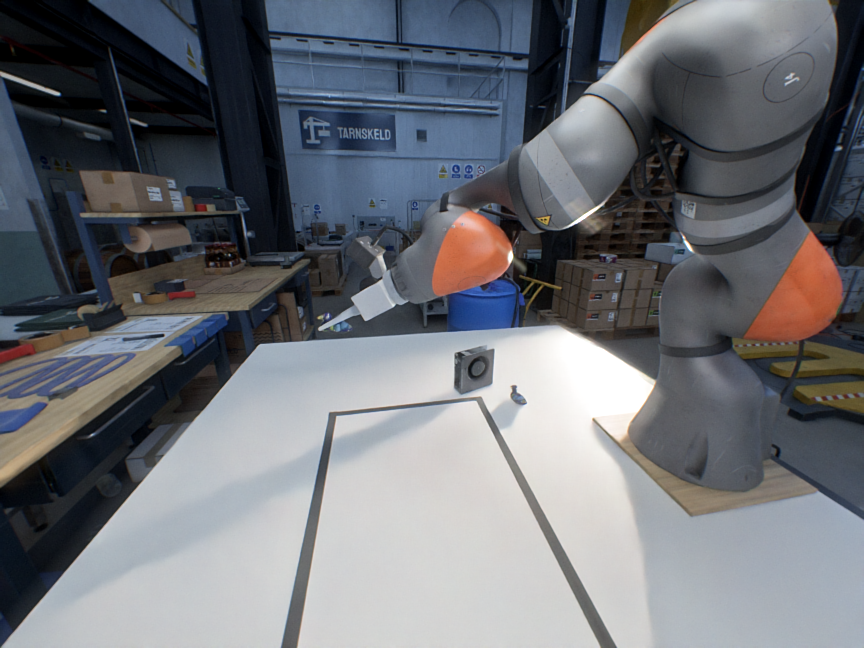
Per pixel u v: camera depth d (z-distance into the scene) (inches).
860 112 170.61
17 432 31.78
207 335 62.70
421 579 18.94
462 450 29.06
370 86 532.99
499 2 529.01
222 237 372.98
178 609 17.48
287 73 508.68
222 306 72.72
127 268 174.16
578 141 16.10
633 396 37.56
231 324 77.05
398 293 23.20
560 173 16.59
